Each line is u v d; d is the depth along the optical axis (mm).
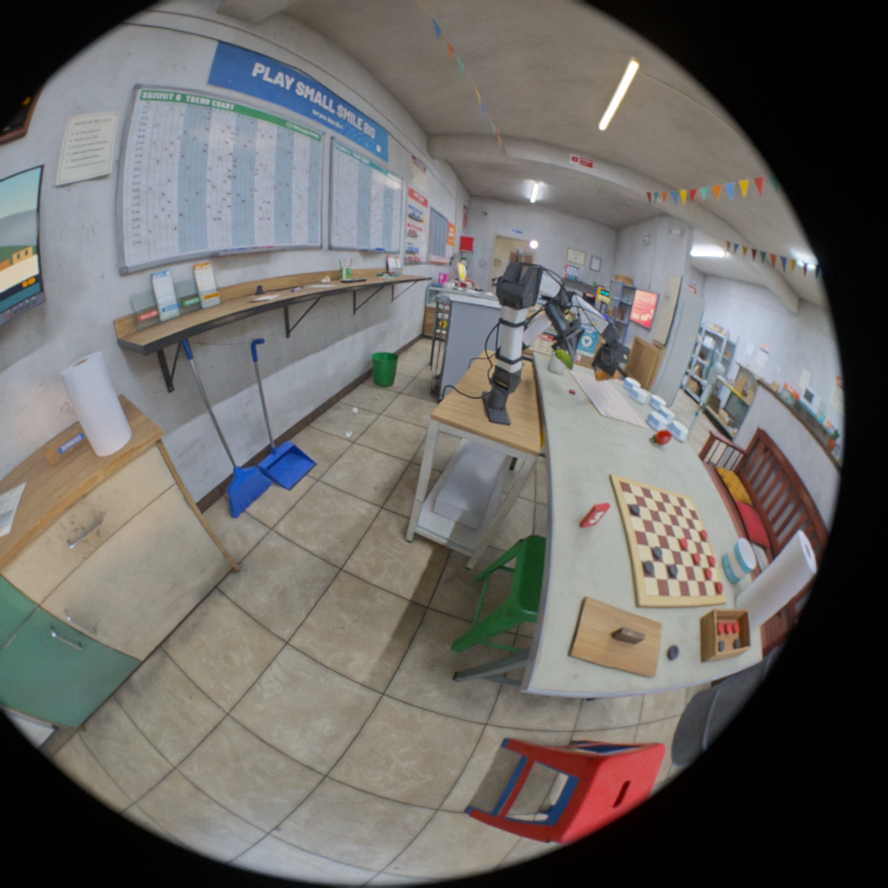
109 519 449
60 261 346
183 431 1044
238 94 484
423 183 2409
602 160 1275
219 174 700
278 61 444
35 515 251
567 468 538
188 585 723
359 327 2218
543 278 609
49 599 227
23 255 179
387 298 2525
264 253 1133
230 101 481
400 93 1215
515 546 741
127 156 337
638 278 2776
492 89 897
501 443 705
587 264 4153
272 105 654
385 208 1910
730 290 1524
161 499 606
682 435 600
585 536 377
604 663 171
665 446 595
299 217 1203
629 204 1967
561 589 302
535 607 504
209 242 838
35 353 370
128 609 477
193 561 742
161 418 924
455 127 1764
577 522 407
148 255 635
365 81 943
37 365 387
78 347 523
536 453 651
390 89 1156
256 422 1477
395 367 2402
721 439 826
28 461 365
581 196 2621
